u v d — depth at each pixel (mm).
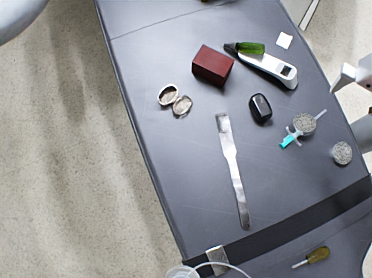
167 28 666
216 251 553
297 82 639
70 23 1670
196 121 617
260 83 637
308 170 596
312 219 572
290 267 551
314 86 638
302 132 587
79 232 1401
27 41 1646
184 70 642
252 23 672
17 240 1378
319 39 1658
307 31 1669
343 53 1642
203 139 609
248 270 551
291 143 609
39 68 1601
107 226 1411
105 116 1535
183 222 573
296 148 606
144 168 1478
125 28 666
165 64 645
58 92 1565
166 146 605
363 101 1572
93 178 1463
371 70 303
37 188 1445
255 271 550
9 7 228
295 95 632
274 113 623
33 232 1392
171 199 583
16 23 237
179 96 628
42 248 1374
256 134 612
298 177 593
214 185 588
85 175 1466
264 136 612
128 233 1406
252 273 549
